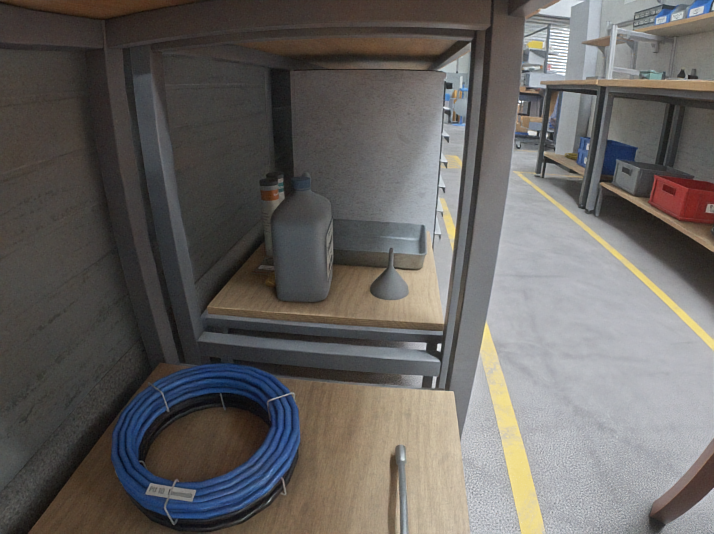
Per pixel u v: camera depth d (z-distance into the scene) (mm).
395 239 1336
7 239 447
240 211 1304
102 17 477
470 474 767
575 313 1349
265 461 449
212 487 406
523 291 1504
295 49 1173
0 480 418
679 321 1275
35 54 449
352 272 1105
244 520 431
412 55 1362
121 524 417
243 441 564
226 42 616
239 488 410
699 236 1453
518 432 866
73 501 434
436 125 1398
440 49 1128
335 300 961
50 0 351
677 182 1822
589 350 1146
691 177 1942
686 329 1224
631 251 1905
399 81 1346
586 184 2545
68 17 424
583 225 2277
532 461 787
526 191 3028
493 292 1498
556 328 1264
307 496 483
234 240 1269
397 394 666
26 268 484
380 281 977
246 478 422
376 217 1576
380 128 1426
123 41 503
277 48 1127
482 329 641
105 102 544
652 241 2056
